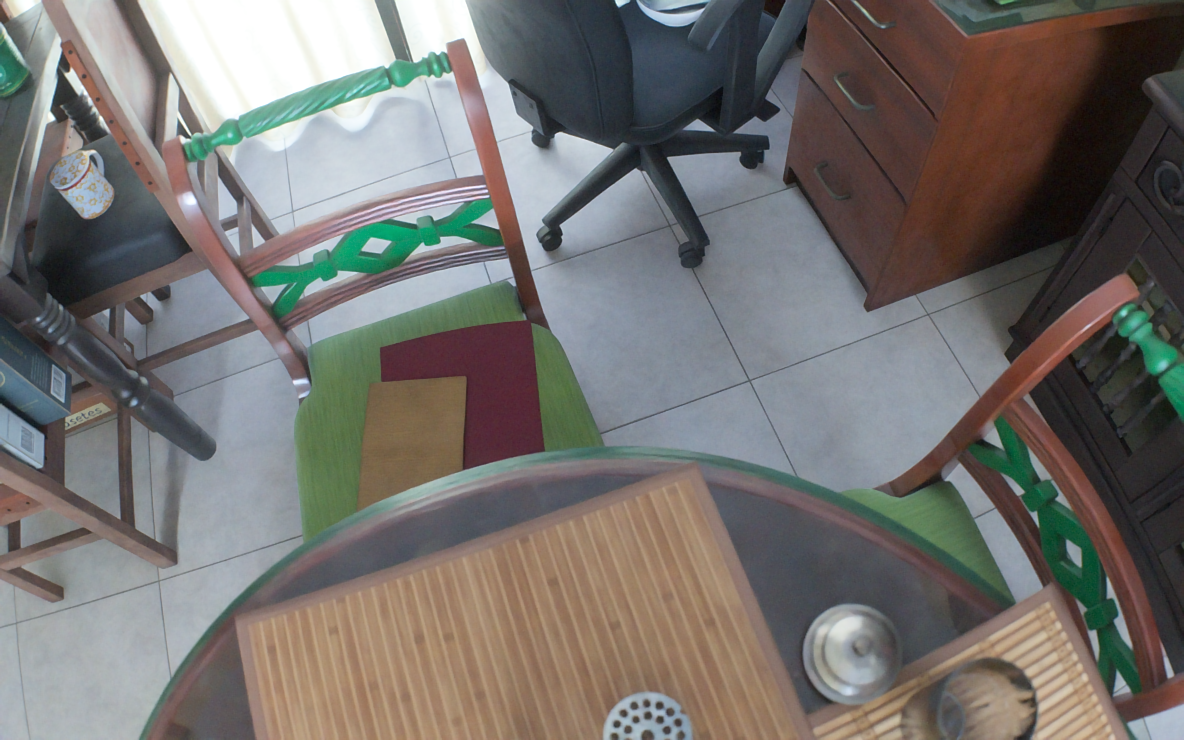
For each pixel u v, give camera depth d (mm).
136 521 1512
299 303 1072
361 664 608
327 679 603
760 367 1566
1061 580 769
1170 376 594
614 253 1744
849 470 1437
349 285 1080
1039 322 1358
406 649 612
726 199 1795
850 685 546
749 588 613
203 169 1421
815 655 567
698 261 1677
